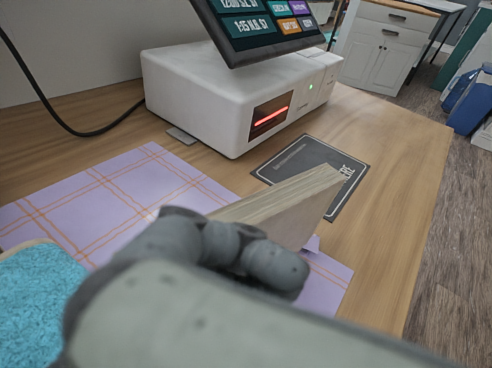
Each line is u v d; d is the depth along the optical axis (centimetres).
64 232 25.6
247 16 32.2
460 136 250.6
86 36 42.2
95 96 45.0
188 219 6.7
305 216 21.9
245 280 8.8
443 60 496.4
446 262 132.2
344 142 48.2
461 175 197.7
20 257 17.9
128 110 42.4
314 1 450.8
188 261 5.0
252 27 32.3
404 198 39.1
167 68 36.3
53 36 38.9
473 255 139.0
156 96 40.8
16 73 37.7
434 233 146.3
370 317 24.8
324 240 30.6
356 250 30.4
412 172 44.8
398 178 42.7
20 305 15.5
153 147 37.5
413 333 102.6
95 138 36.9
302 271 7.1
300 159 41.4
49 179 30.2
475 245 144.9
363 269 28.6
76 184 30.2
